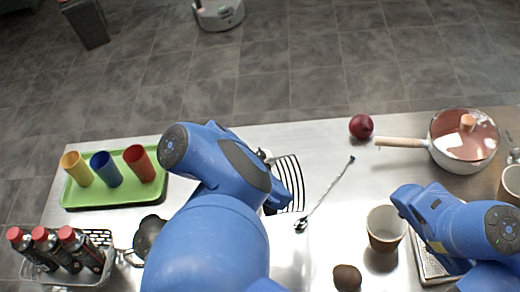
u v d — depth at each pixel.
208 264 0.293
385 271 1.020
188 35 3.117
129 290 1.090
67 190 1.317
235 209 0.386
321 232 1.113
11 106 2.987
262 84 2.660
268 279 0.335
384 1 3.024
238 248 0.324
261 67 2.761
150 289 0.291
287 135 1.330
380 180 1.180
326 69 2.657
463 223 0.575
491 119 1.247
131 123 2.636
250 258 0.327
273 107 2.525
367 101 2.443
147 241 1.067
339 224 1.119
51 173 2.490
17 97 3.042
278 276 1.057
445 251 0.648
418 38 2.719
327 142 1.290
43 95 2.990
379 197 1.148
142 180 1.285
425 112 1.303
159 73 2.895
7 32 3.743
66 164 1.285
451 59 2.556
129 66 3.007
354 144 1.270
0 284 2.059
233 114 2.541
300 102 2.517
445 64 2.537
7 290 2.031
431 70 2.522
